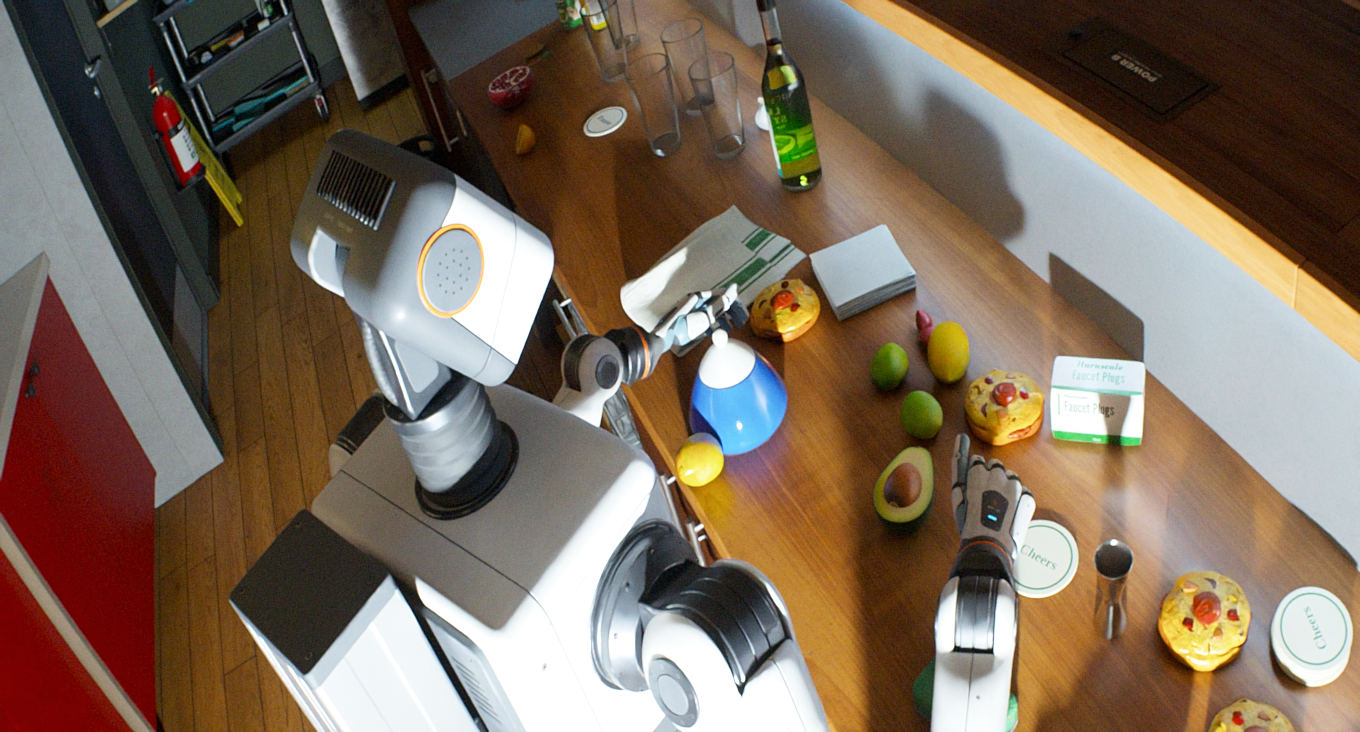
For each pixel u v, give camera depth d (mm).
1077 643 1065
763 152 1891
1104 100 1190
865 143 1819
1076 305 1399
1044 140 1313
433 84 3244
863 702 1101
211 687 2574
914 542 1223
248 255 4231
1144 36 1265
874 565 1218
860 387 1420
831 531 1271
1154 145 1105
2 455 1993
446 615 754
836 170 1786
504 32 2677
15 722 1727
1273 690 945
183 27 4815
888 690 1102
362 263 666
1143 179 1111
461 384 773
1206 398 1181
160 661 2698
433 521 808
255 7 4957
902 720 1072
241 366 3625
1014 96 1300
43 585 2032
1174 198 1069
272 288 3949
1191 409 1221
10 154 2514
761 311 1549
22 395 2262
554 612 741
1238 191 1014
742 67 2141
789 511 1311
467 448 786
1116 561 1035
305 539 764
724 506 1348
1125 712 993
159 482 3173
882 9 1537
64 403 2539
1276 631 966
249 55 5051
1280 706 931
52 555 2137
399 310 651
